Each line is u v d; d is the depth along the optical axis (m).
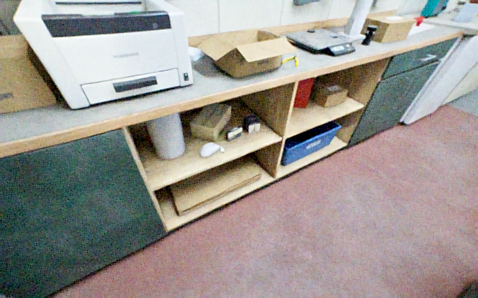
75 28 0.582
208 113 1.278
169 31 0.699
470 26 1.710
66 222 0.818
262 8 1.282
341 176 1.735
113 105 0.735
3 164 0.601
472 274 1.244
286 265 1.222
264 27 1.350
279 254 1.265
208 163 1.117
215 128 1.188
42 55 0.582
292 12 1.406
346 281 1.175
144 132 1.283
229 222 1.404
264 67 0.987
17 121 0.648
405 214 1.500
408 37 1.494
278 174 1.583
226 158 1.149
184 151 1.176
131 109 0.721
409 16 2.001
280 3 1.323
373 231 1.396
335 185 1.665
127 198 0.904
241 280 1.157
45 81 0.686
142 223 1.053
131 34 0.651
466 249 1.345
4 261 0.788
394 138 2.130
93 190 0.794
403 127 2.275
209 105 1.345
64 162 0.678
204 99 0.808
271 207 1.499
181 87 0.849
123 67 0.692
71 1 0.773
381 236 1.373
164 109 0.746
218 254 1.252
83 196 0.787
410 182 1.717
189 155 1.154
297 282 1.161
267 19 1.342
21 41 0.708
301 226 1.402
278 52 0.883
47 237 0.816
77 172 0.719
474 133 2.233
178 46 0.741
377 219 1.461
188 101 0.778
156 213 1.063
